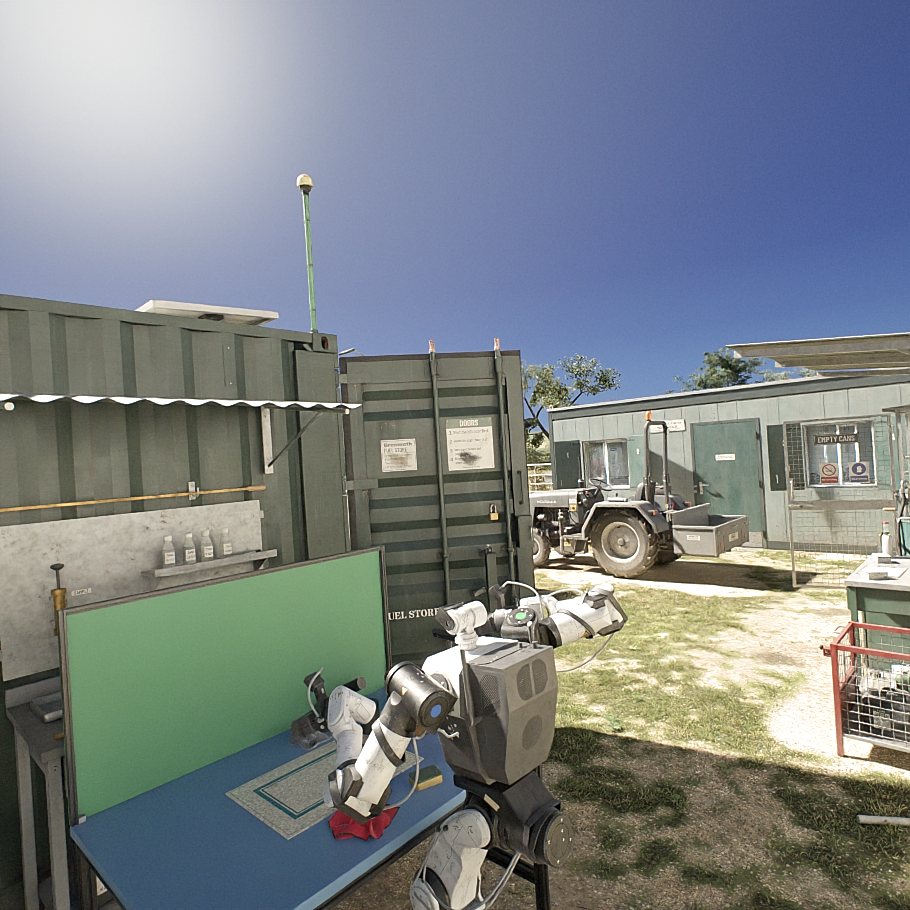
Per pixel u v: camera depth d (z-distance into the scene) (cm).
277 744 223.9
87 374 268.2
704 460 996.5
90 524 260.0
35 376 251.0
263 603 230.7
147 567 276.1
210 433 308.3
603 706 404.4
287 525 334.2
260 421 328.8
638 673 459.3
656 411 1051.7
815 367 559.6
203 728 211.2
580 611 172.0
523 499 377.6
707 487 995.0
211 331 307.8
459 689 141.7
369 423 371.9
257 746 223.3
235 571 306.8
